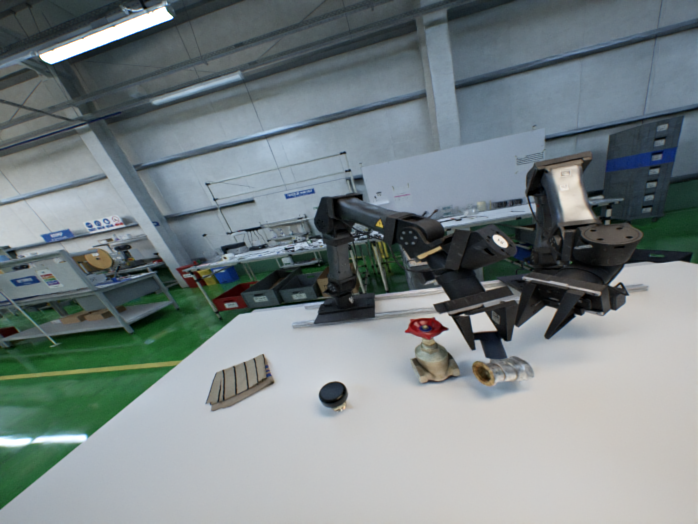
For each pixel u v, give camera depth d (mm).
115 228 5108
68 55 2198
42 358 2667
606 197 3837
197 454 356
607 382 349
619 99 3533
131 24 2020
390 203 3045
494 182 2827
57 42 2130
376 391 412
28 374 2327
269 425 384
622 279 637
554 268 623
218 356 630
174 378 566
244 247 3273
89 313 3380
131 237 4956
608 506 223
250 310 2960
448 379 409
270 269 5218
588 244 337
